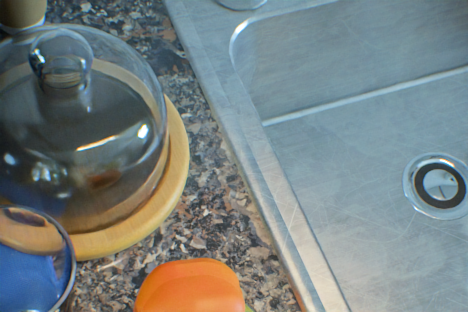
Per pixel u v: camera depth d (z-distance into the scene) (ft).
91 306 2.274
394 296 3.025
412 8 3.086
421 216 3.192
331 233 3.110
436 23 3.220
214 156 2.539
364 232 3.130
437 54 3.396
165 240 2.391
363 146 3.305
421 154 3.316
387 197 3.212
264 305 2.338
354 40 3.106
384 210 3.184
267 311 2.331
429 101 3.447
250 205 2.477
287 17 2.856
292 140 3.277
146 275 2.335
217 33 2.745
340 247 3.088
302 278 2.375
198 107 2.612
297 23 2.902
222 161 2.534
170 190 2.407
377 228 3.144
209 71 2.665
